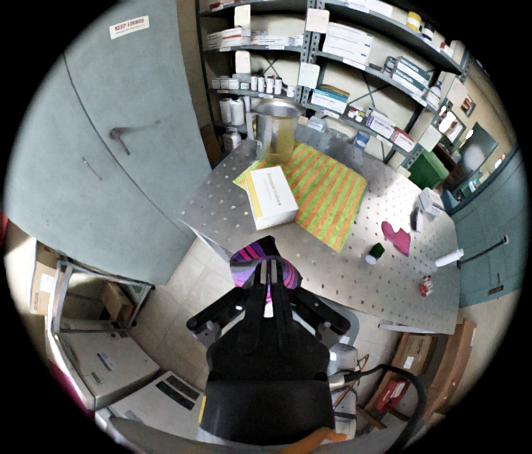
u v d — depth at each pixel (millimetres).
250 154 612
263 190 416
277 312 97
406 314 321
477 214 423
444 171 740
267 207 392
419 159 944
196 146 736
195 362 747
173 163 649
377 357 741
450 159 1352
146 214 618
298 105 446
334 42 338
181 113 521
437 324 265
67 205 199
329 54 405
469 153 878
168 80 348
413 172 1136
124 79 191
